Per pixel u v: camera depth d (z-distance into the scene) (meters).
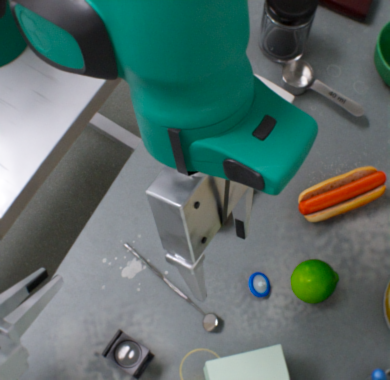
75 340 0.794
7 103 0.913
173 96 0.404
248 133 0.435
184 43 0.363
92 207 1.796
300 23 0.835
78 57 0.408
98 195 1.809
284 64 0.899
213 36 0.367
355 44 0.948
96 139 1.867
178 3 0.343
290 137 0.439
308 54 0.940
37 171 0.883
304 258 0.835
